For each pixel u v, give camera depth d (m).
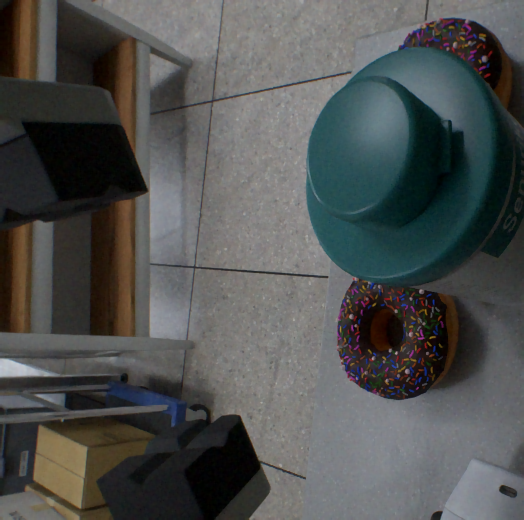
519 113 0.376
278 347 1.783
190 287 2.071
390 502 0.421
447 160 0.213
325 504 0.458
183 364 2.072
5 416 1.413
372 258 0.241
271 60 1.875
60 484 1.716
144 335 1.872
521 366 0.366
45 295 1.612
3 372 2.428
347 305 0.394
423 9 1.523
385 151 0.209
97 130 0.069
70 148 0.065
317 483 0.464
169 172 2.190
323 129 0.228
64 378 2.072
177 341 1.979
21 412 2.042
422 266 0.226
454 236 0.218
